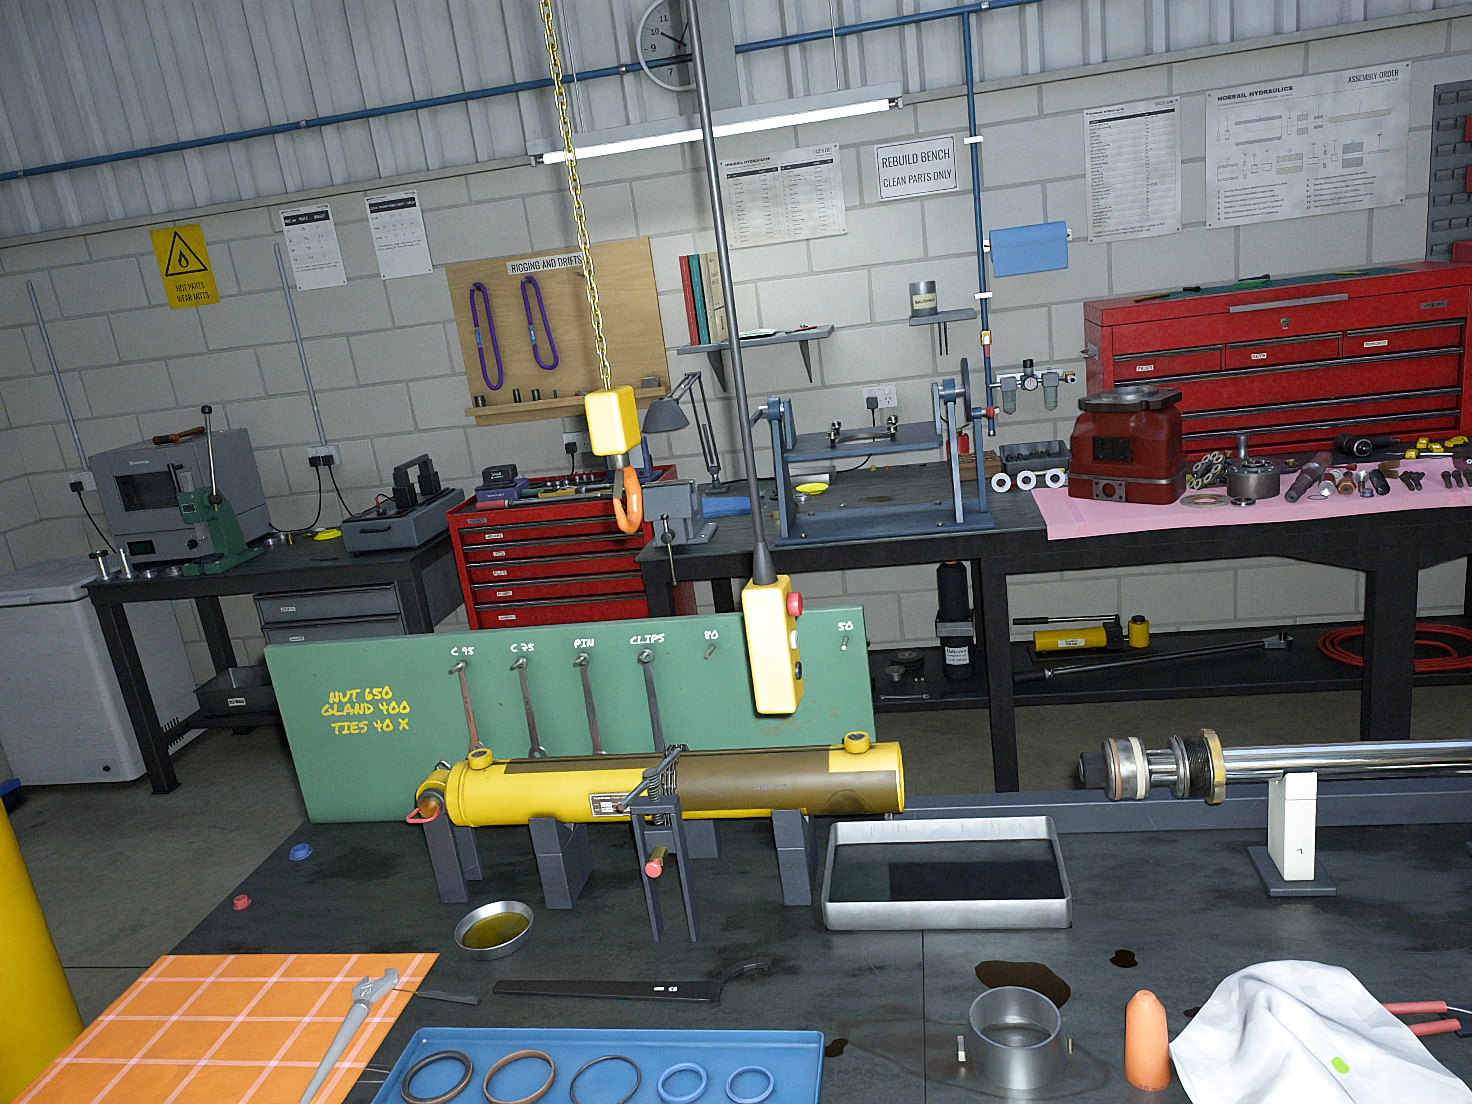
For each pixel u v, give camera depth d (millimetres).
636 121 3558
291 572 3610
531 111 3604
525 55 3564
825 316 3667
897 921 1349
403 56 3640
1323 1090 986
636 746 1698
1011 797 1540
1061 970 1245
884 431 2992
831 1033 1195
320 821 1844
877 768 1376
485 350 3881
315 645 1739
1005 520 2862
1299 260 3376
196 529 3661
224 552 3757
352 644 1727
